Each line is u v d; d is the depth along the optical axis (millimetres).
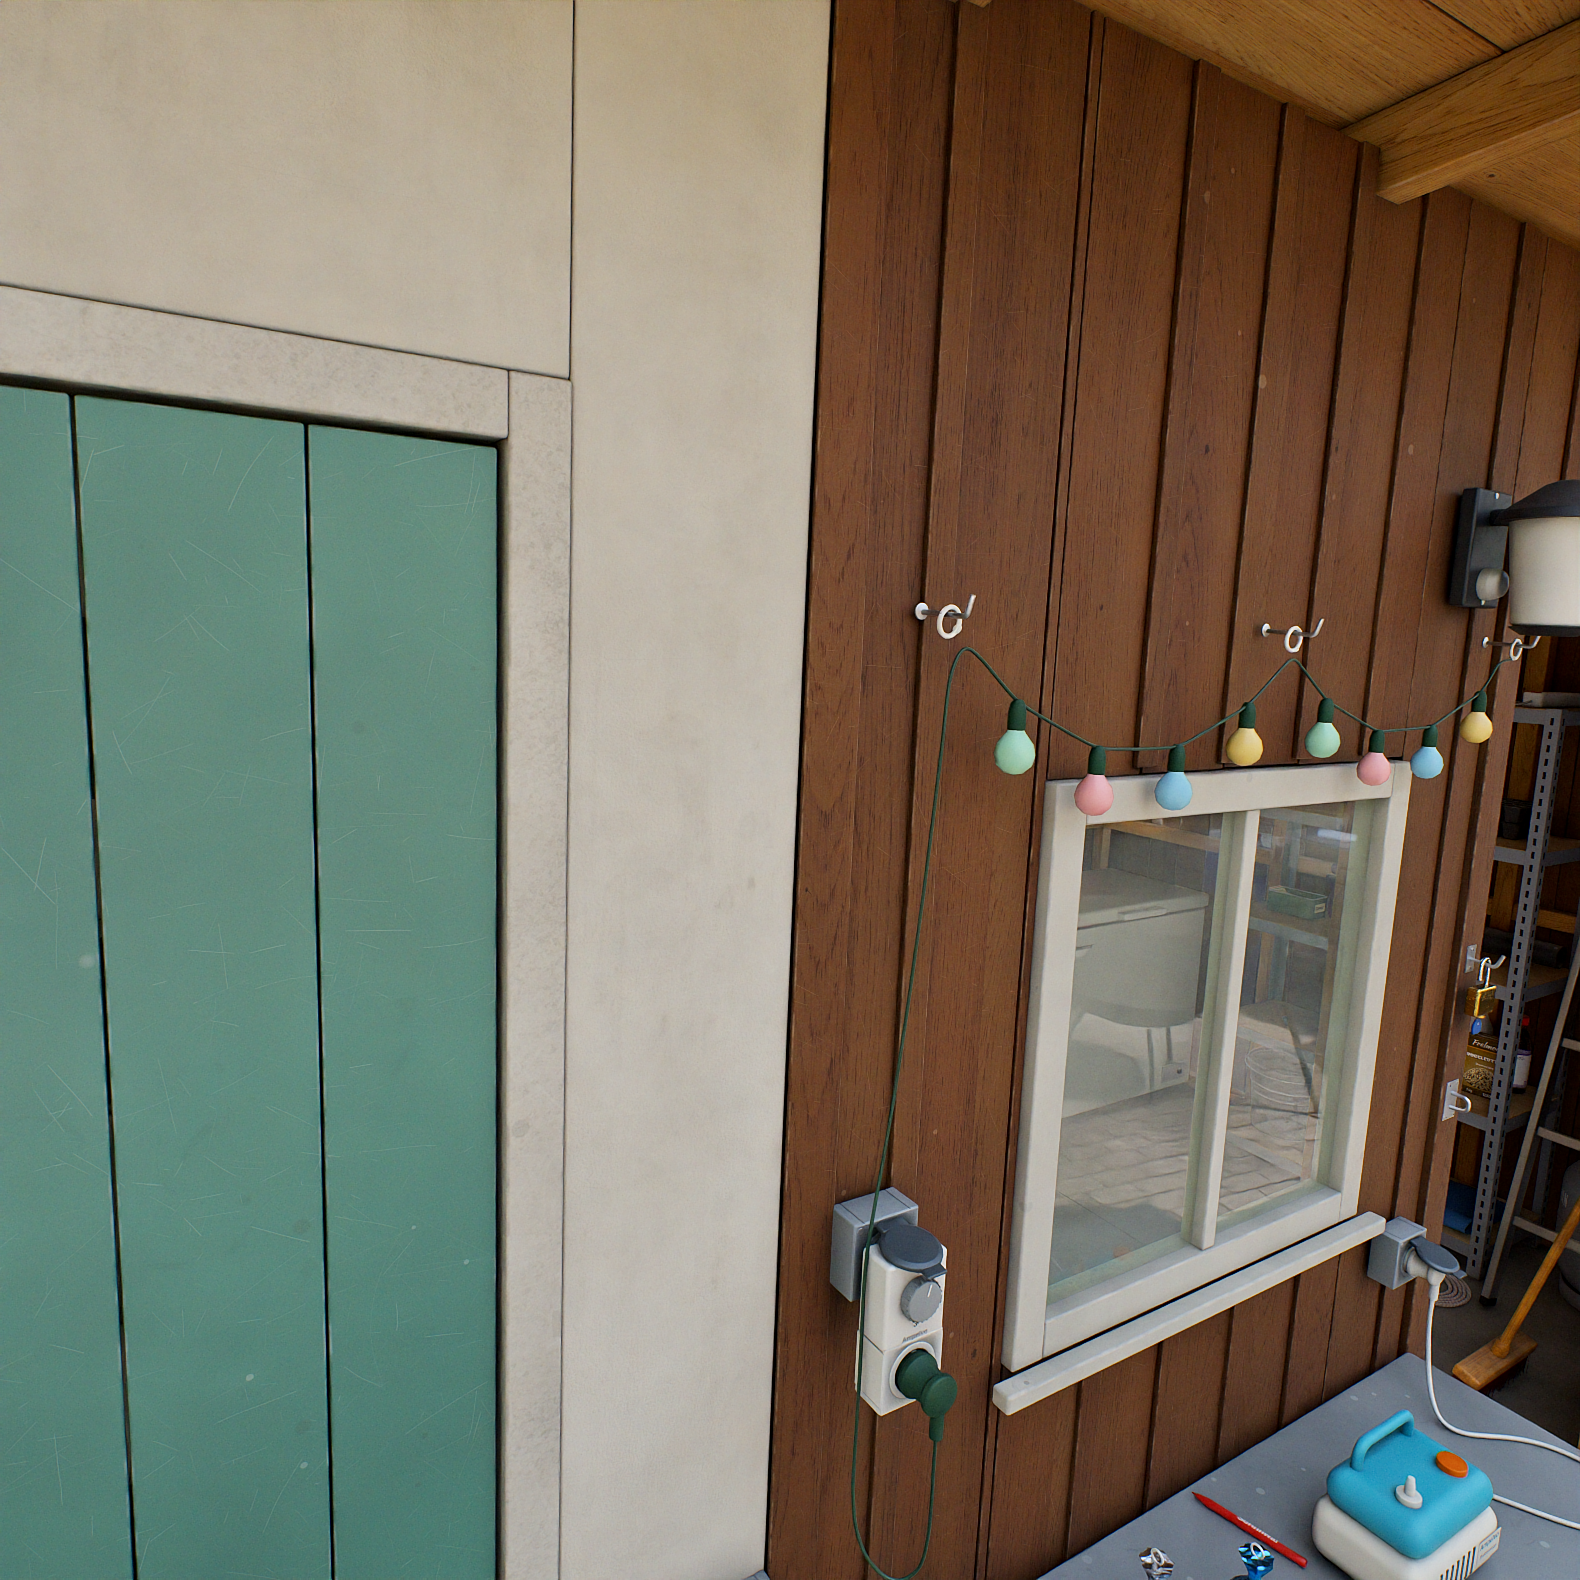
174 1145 688
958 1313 1116
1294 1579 1239
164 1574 723
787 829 902
